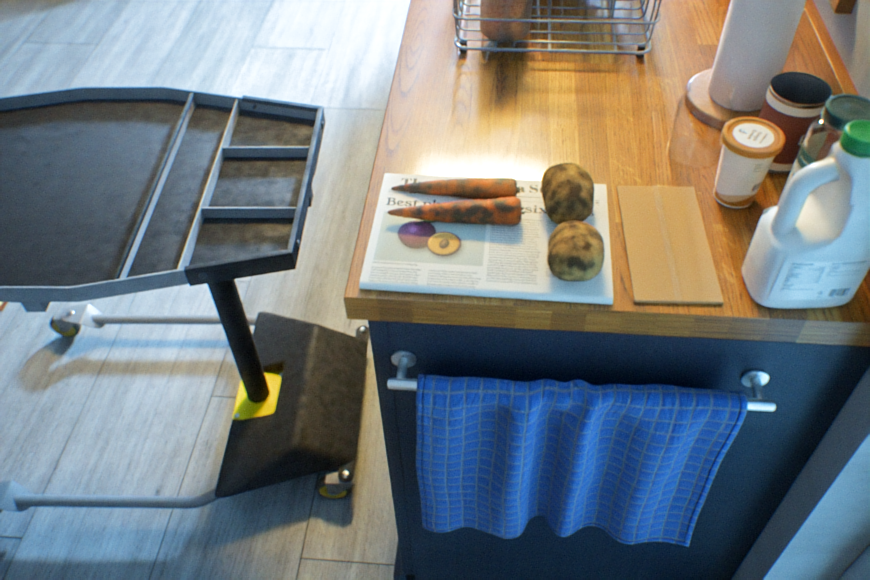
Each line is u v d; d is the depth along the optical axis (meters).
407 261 0.917
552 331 0.912
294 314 2.080
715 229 0.961
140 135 1.424
